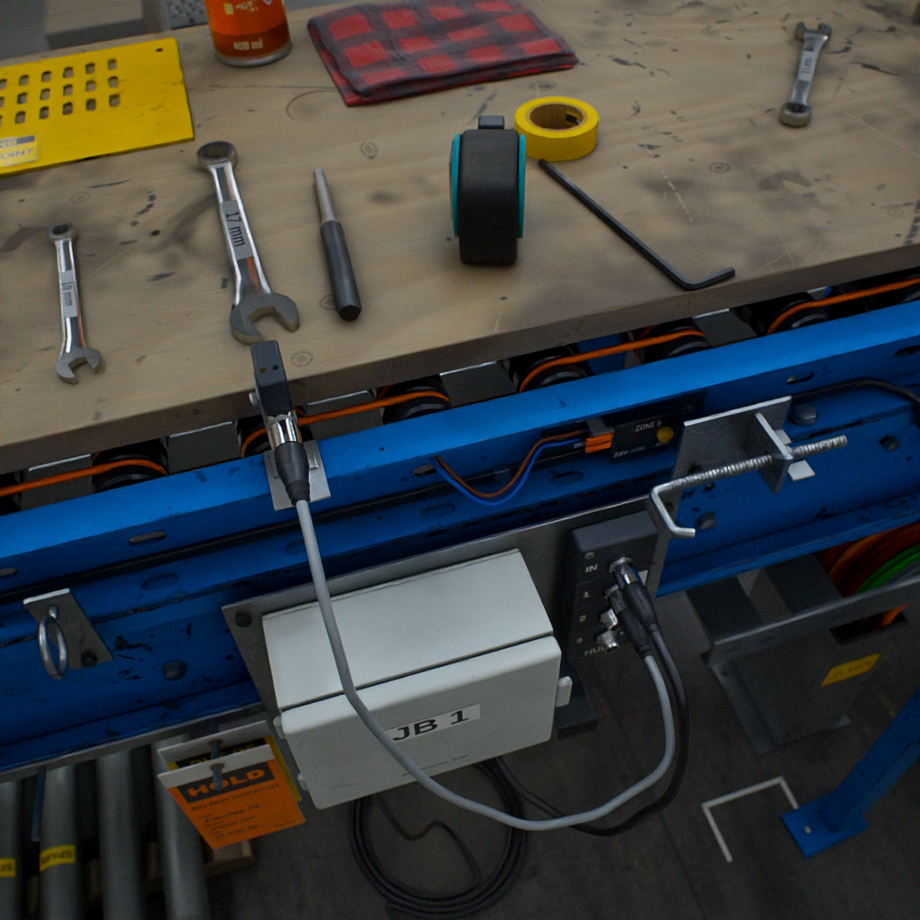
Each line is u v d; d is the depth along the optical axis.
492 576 0.534
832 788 1.193
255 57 0.712
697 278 0.521
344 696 0.485
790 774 1.208
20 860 1.092
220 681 0.644
